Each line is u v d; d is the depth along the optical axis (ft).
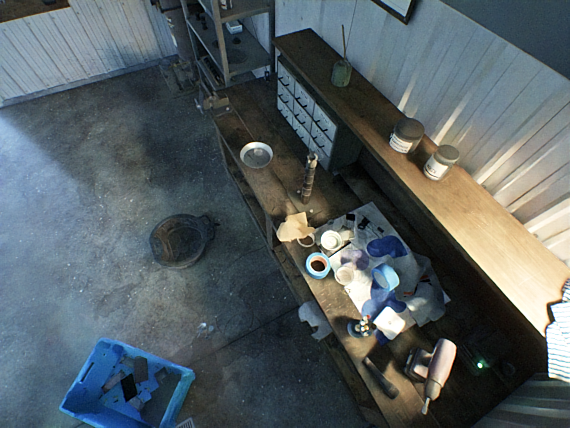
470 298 4.107
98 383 5.683
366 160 5.135
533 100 2.593
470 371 3.585
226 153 7.623
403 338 3.818
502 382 3.563
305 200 4.728
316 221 4.728
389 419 3.351
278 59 5.156
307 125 5.157
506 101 2.800
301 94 4.877
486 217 3.128
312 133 5.108
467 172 3.519
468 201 3.234
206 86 5.756
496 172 3.183
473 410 3.408
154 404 5.704
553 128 2.542
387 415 3.371
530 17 0.508
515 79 2.655
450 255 4.174
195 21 7.854
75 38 9.755
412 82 3.681
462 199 3.247
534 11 0.504
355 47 4.396
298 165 5.335
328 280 4.216
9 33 8.828
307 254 4.423
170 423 5.182
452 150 3.135
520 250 2.928
